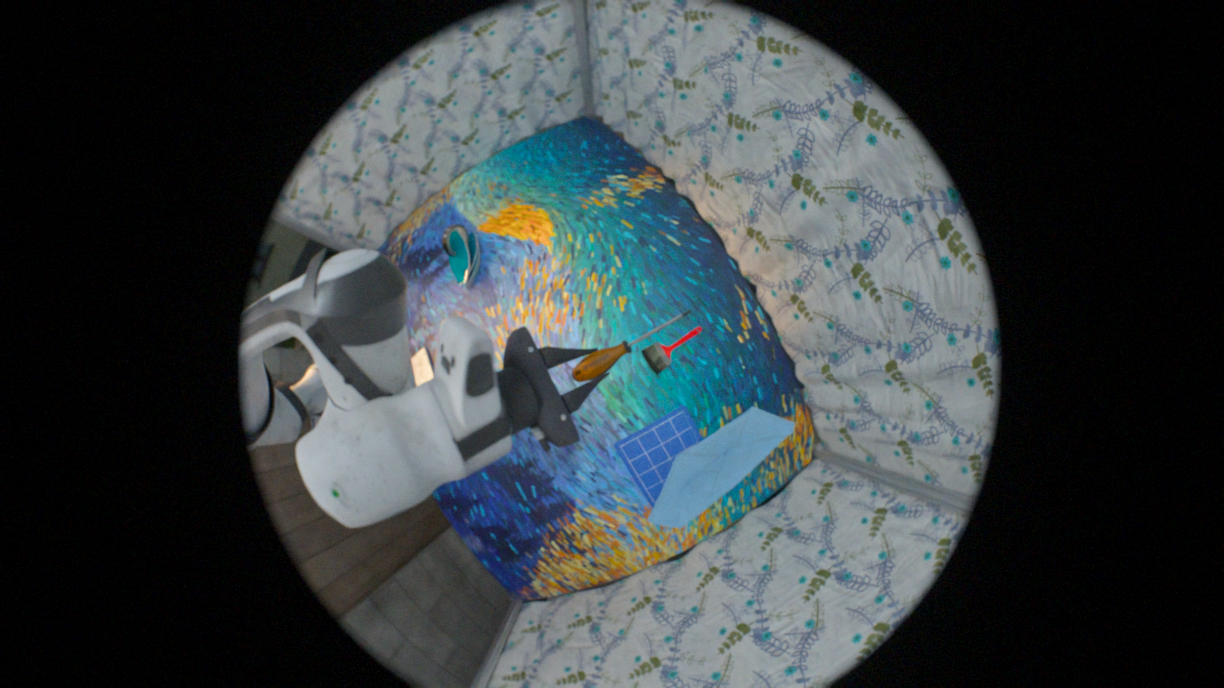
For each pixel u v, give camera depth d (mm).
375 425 93
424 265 626
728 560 462
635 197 634
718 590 381
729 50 129
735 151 350
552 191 635
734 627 255
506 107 467
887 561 143
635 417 604
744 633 227
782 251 433
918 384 205
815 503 447
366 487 74
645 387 608
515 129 592
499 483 594
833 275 333
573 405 252
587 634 380
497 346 612
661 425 600
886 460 316
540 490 594
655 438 599
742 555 456
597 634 375
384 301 102
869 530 241
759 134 269
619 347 303
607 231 627
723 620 290
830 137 152
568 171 640
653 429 600
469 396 139
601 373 315
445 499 589
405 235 634
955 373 109
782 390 607
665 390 607
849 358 386
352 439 77
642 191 635
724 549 511
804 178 261
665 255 624
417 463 108
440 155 501
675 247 625
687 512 579
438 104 290
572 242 626
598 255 624
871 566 168
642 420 604
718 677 150
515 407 187
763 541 451
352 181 287
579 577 579
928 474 171
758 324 616
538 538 586
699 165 486
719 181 465
